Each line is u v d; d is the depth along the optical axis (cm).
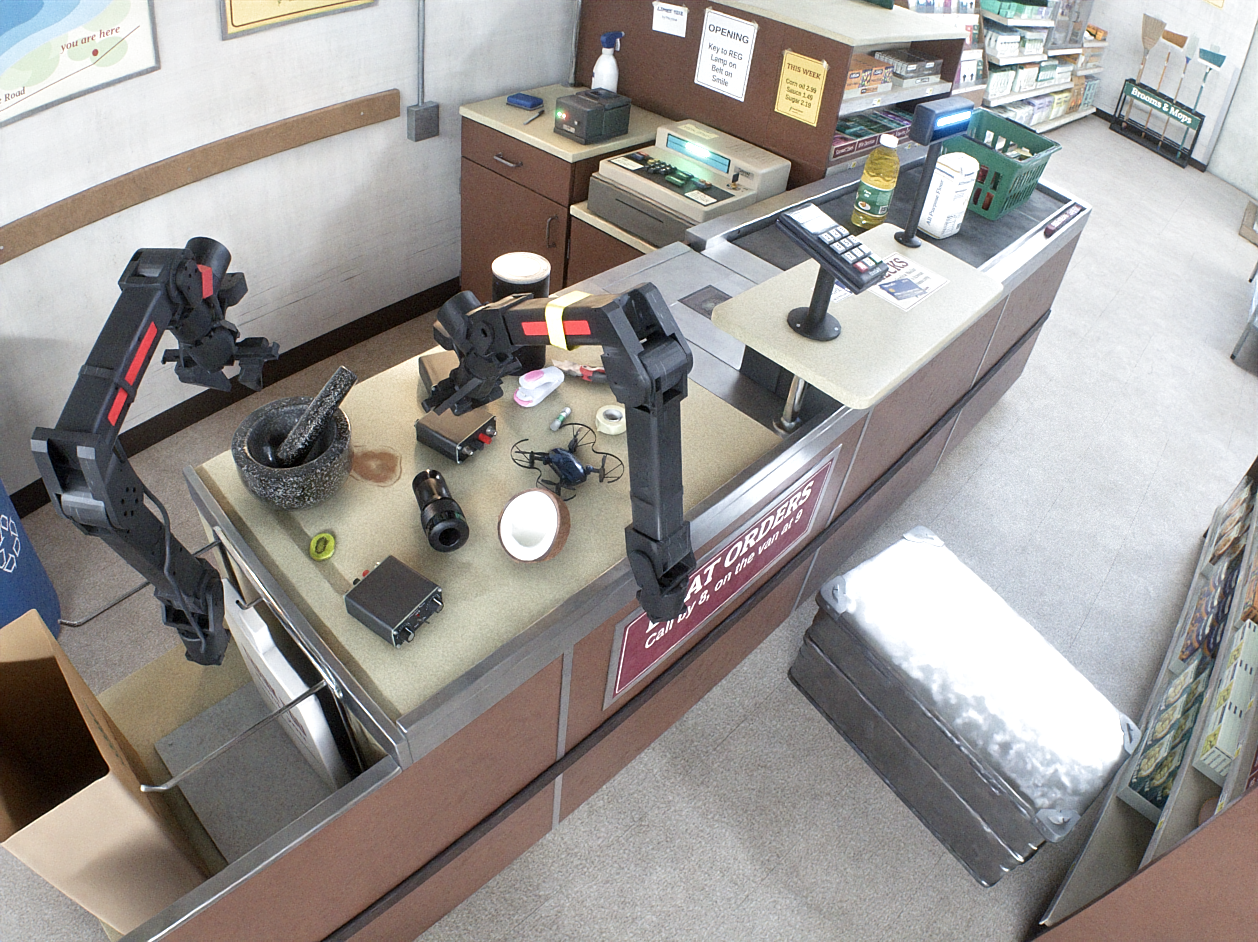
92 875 83.2
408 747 95.6
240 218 226.7
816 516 175.7
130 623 194.5
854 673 185.3
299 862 91.1
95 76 163.8
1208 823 105.1
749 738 194.7
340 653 102.4
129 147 184.5
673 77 250.5
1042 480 278.2
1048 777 152.7
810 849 173.8
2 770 87.6
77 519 69.0
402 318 303.6
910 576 191.6
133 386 71.8
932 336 133.1
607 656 128.5
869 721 186.2
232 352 92.3
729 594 157.6
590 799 179.0
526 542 116.7
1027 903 163.7
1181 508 276.5
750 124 239.7
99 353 69.4
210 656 96.7
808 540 181.8
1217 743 136.9
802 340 126.8
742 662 211.1
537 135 235.8
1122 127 712.7
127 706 126.9
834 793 185.0
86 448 63.6
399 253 284.8
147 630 194.0
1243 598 177.8
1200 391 344.9
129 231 199.0
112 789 79.8
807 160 232.1
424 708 95.5
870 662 177.8
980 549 249.4
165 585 86.2
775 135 235.5
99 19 155.0
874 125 256.7
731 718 198.5
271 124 213.7
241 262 235.9
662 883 165.5
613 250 234.7
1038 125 598.7
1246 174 668.5
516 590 113.5
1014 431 297.6
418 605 104.6
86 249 190.7
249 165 218.5
